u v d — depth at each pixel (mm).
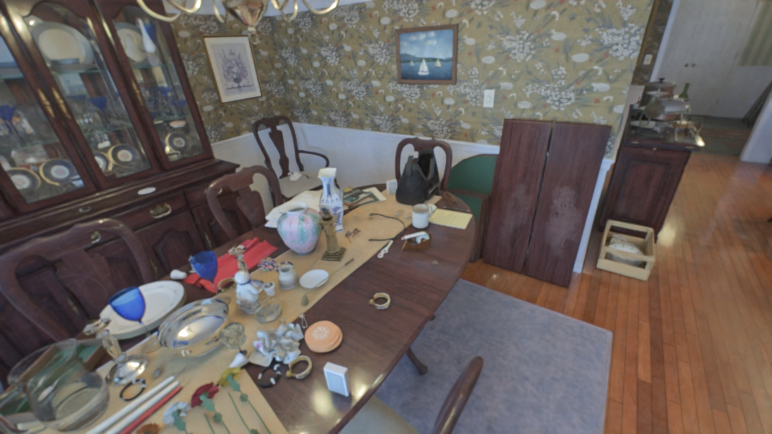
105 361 1013
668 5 3954
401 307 1149
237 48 2852
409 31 2333
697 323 1935
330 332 1030
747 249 2535
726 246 2584
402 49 2431
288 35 3033
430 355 1832
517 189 2249
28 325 1724
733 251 2523
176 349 927
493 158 2340
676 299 2114
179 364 985
